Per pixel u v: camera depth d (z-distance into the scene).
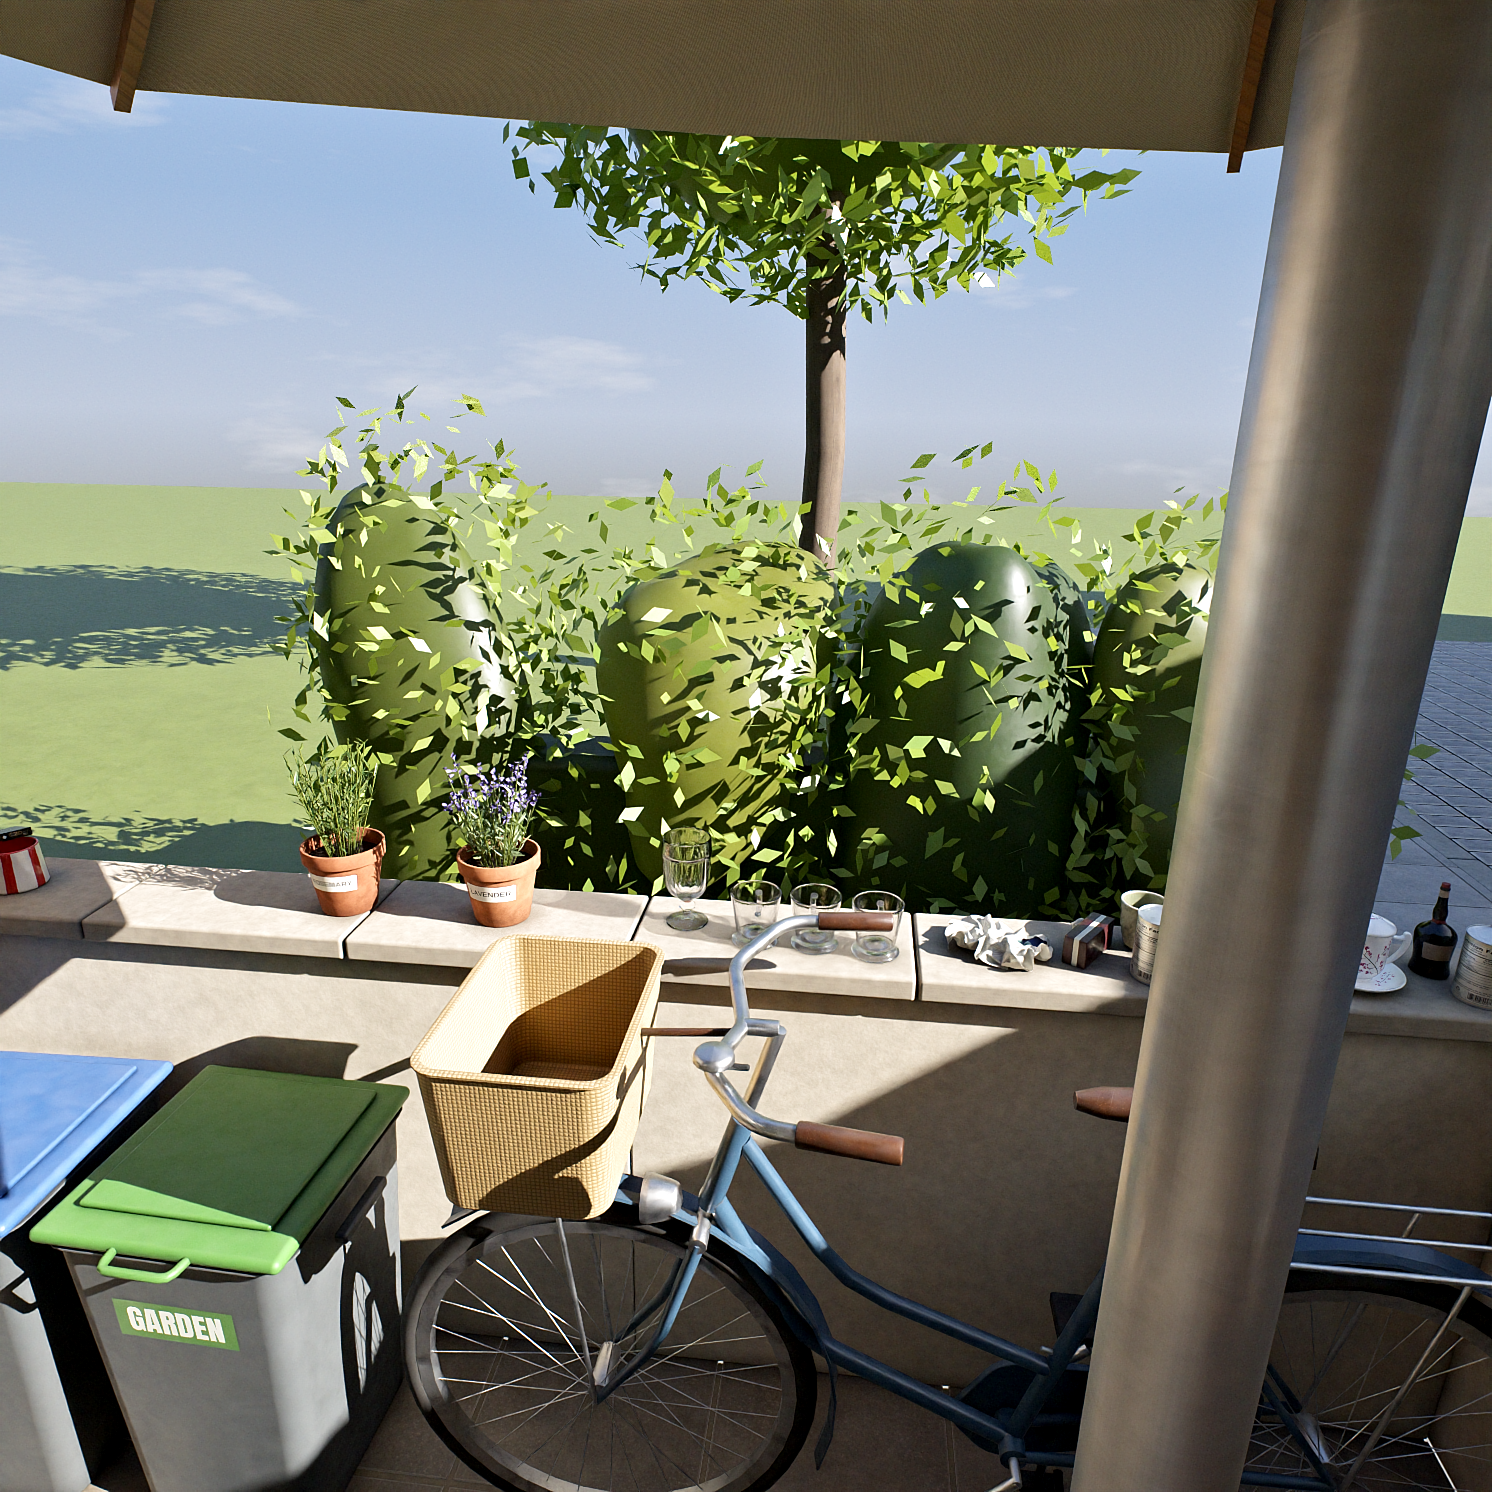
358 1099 1.794
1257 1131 0.226
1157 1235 0.246
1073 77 0.999
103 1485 1.797
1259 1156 0.228
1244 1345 0.247
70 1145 1.689
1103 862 3.048
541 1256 2.013
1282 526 0.193
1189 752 0.224
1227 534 0.207
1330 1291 1.422
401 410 2.860
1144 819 2.829
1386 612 0.189
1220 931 0.218
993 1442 1.654
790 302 6.733
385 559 3.046
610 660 3.001
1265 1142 0.227
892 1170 1.855
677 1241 1.520
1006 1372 1.606
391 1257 1.879
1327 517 0.187
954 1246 1.893
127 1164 1.632
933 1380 2.000
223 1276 1.503
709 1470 1.838
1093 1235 1.851
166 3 0.867
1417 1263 1.399
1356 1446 1.899
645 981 1.595
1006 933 1.854
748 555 2.895
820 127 1.057
